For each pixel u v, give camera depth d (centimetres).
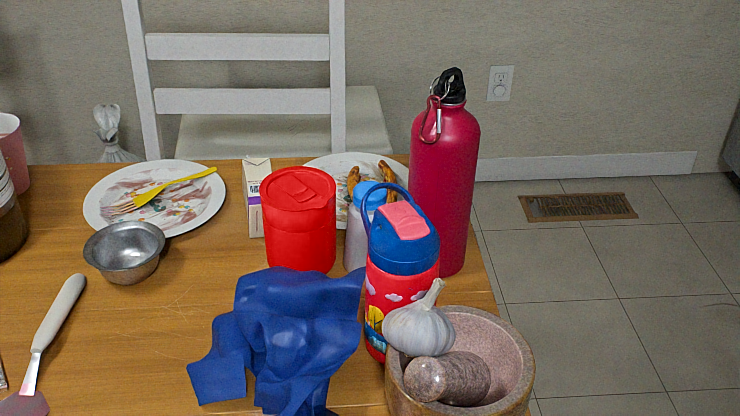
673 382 168.6
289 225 77.6
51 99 204.2
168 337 76.9
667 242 209.8
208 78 204.2
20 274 84.4
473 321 67.1
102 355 74.8
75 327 77.8
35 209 94.3
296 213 76.5
